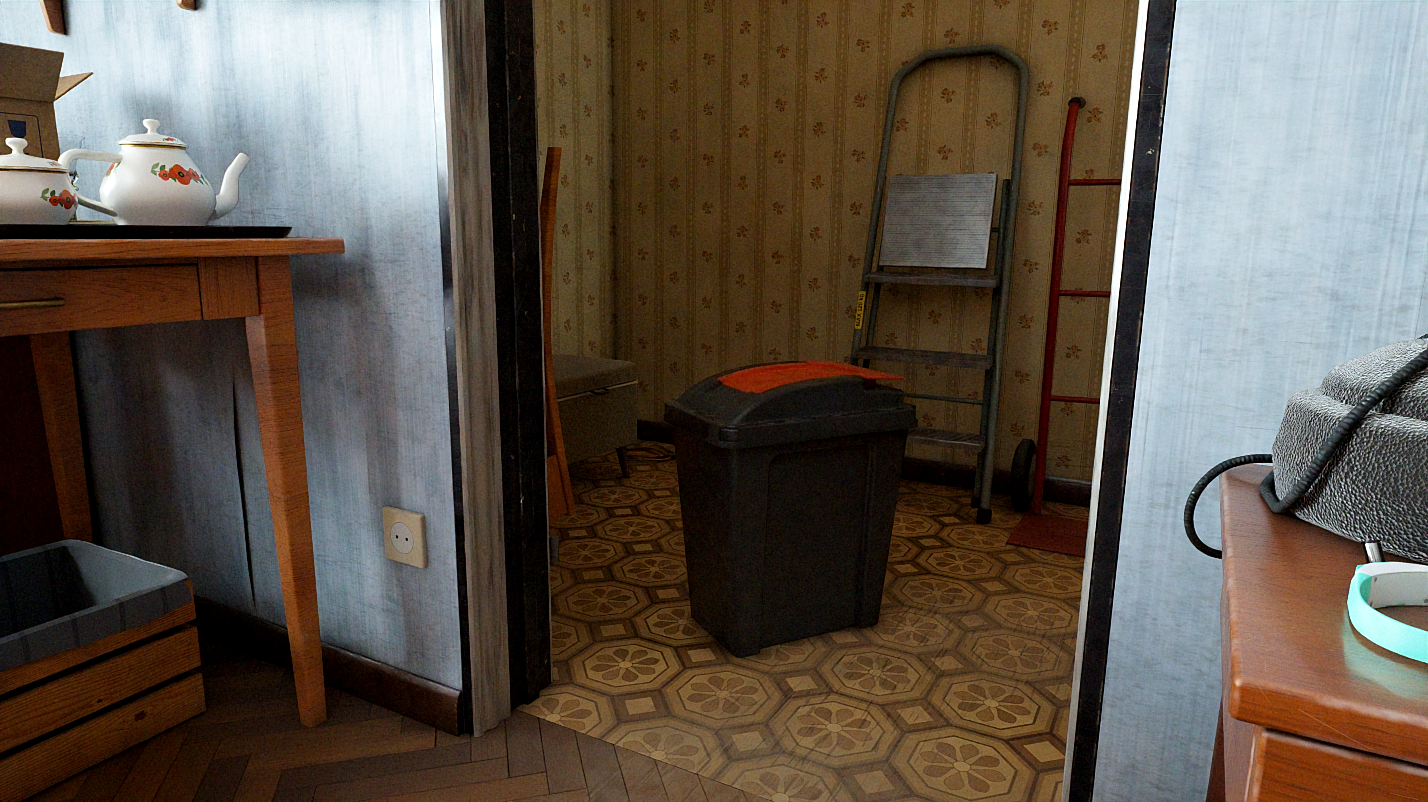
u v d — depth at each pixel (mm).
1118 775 868
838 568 1663
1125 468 818
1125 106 2286
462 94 1171
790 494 1569
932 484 2687
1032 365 2507
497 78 1231
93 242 967
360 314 1303
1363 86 687
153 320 1088
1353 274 710
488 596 1313
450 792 1200
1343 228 708
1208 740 822
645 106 2990
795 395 1520
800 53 2692
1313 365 733
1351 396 536
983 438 2347
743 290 2921
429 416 1266
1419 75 670
